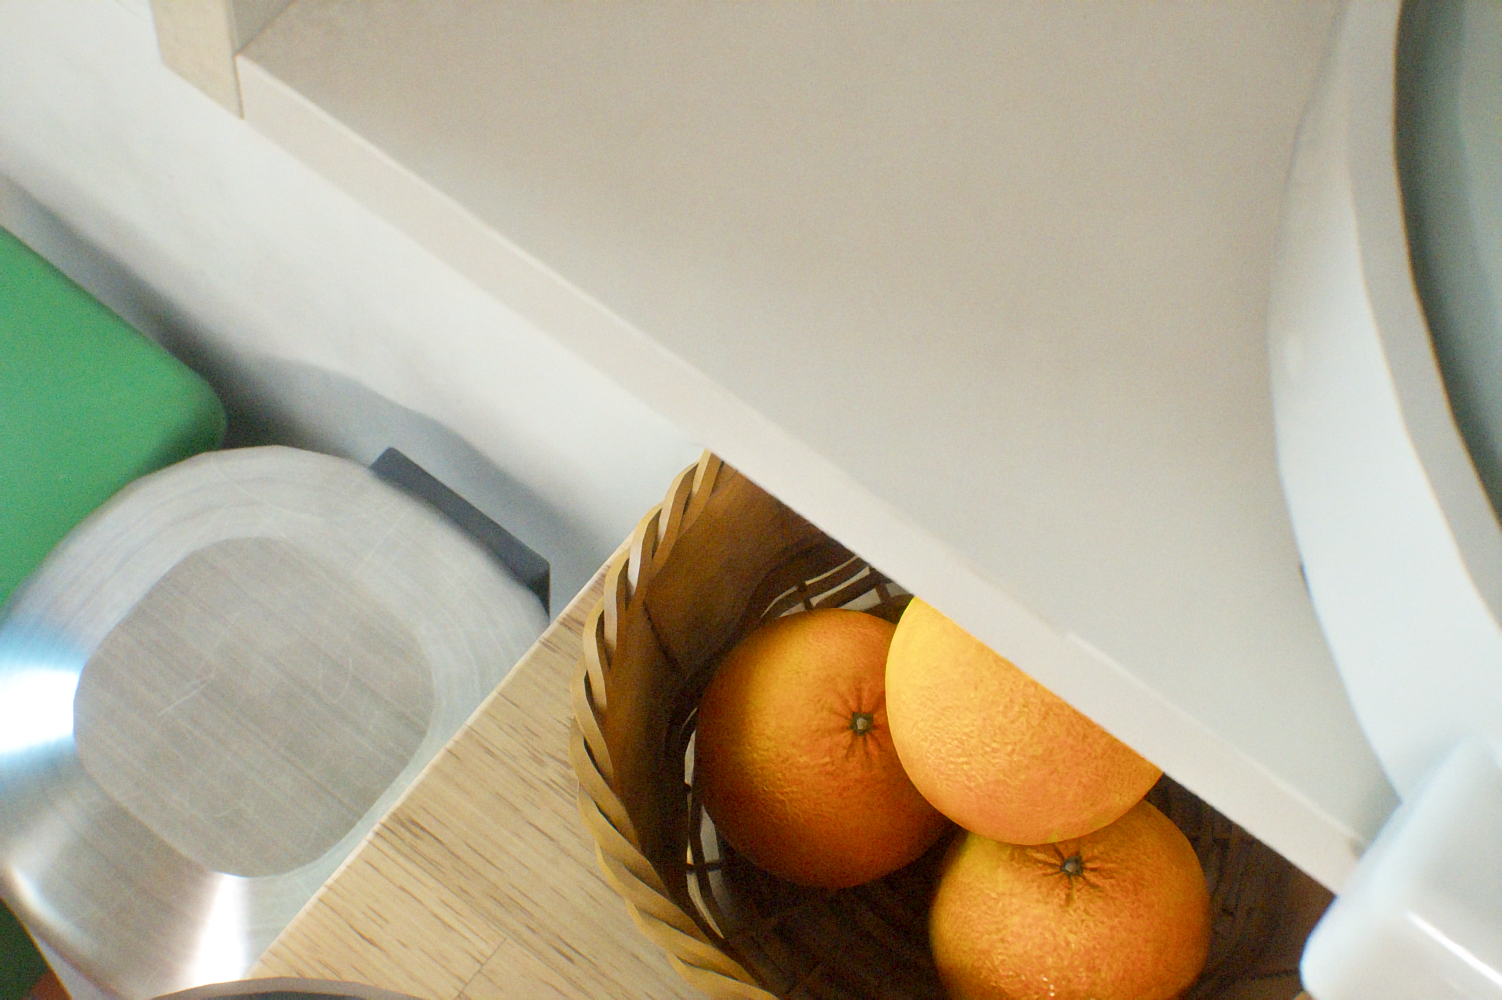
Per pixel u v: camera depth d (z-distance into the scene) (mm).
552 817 734
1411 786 305
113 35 1166
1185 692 329
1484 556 273
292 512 1169
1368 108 298
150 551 1154
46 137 1324
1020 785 620
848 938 718
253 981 513
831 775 667
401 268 1152
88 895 1090
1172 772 341
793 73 367
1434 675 288
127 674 1119
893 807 670
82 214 1375
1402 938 274
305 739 1112
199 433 1309
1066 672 339
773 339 348
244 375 1396
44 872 1096
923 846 690
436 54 365
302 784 1103
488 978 712
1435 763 296
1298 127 345
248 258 1263
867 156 362
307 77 362
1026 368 348
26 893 1098
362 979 709
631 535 776
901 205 359
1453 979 273
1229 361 351
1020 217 359
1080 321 352
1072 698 344
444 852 727
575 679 661
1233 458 345
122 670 1120
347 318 1238
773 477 352
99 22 1165
